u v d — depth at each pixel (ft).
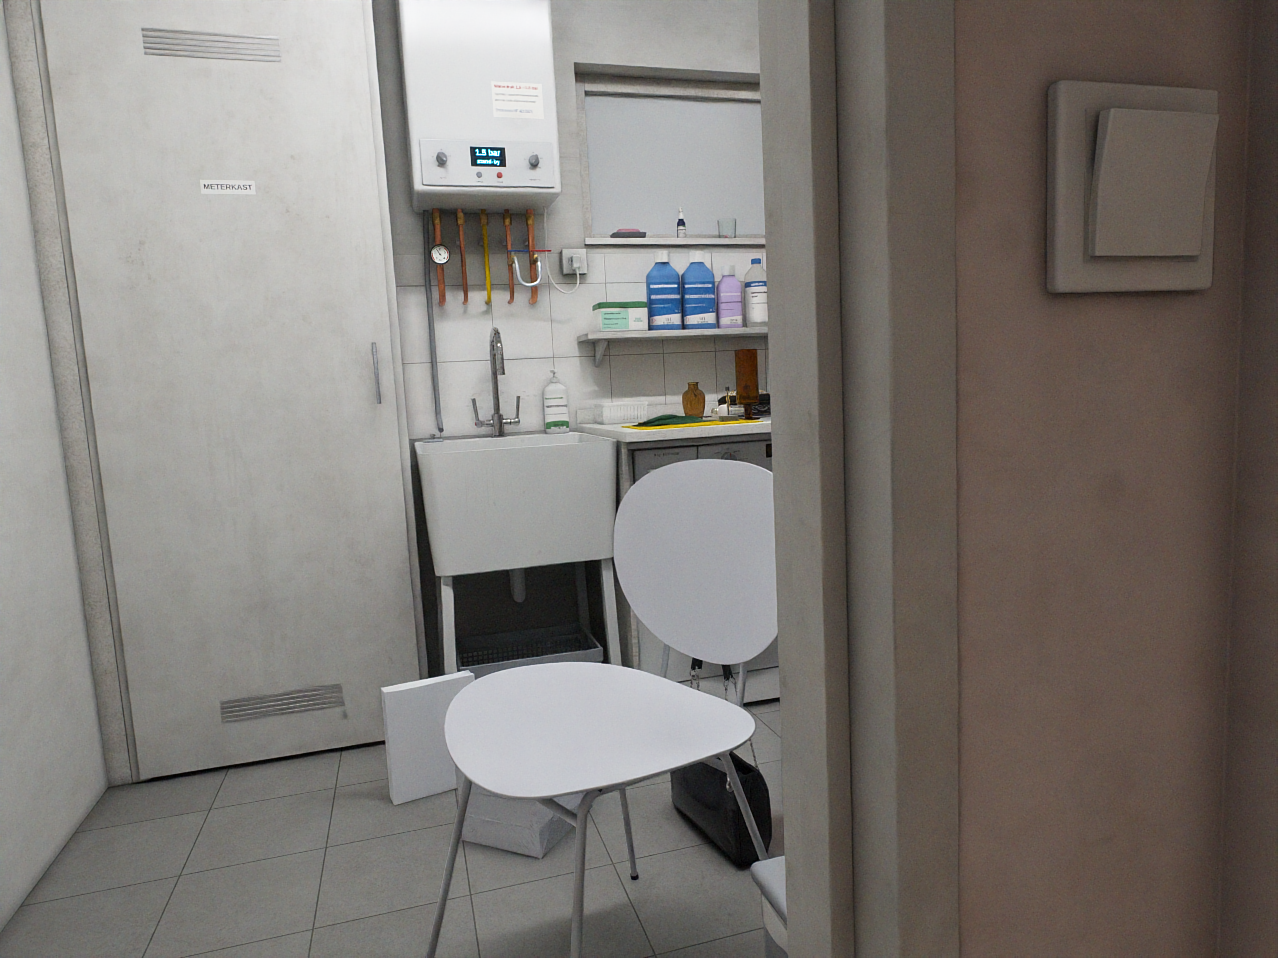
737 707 4.365
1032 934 1.188
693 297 9.290
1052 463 1.115
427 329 8.858
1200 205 1.085
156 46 6.769
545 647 9.591
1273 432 1.152
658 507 5.056
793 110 1.106
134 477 7.041
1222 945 1.292
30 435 6.352
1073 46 1.059
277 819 6.573
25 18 6.560
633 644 7.791
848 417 1.110
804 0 1.055
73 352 6.881
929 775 1.084
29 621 6.076
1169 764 1.232
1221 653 1.239
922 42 0.975
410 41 7.654
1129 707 1.198
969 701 1.115
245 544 7.345
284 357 7.283
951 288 1.020
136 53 6.739
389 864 5.859
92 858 6.137
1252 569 1.197
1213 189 1.110
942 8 0.978
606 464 7.553
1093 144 1.045
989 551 1.100
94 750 7.060
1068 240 1.051
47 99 6.652
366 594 7.685
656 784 6.830
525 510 7.403
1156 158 1.048
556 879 5.578
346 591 7.632
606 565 7.757
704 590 4.747
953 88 0.993
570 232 9.195
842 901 1.199
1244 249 1.170
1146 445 1.158
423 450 8.583
